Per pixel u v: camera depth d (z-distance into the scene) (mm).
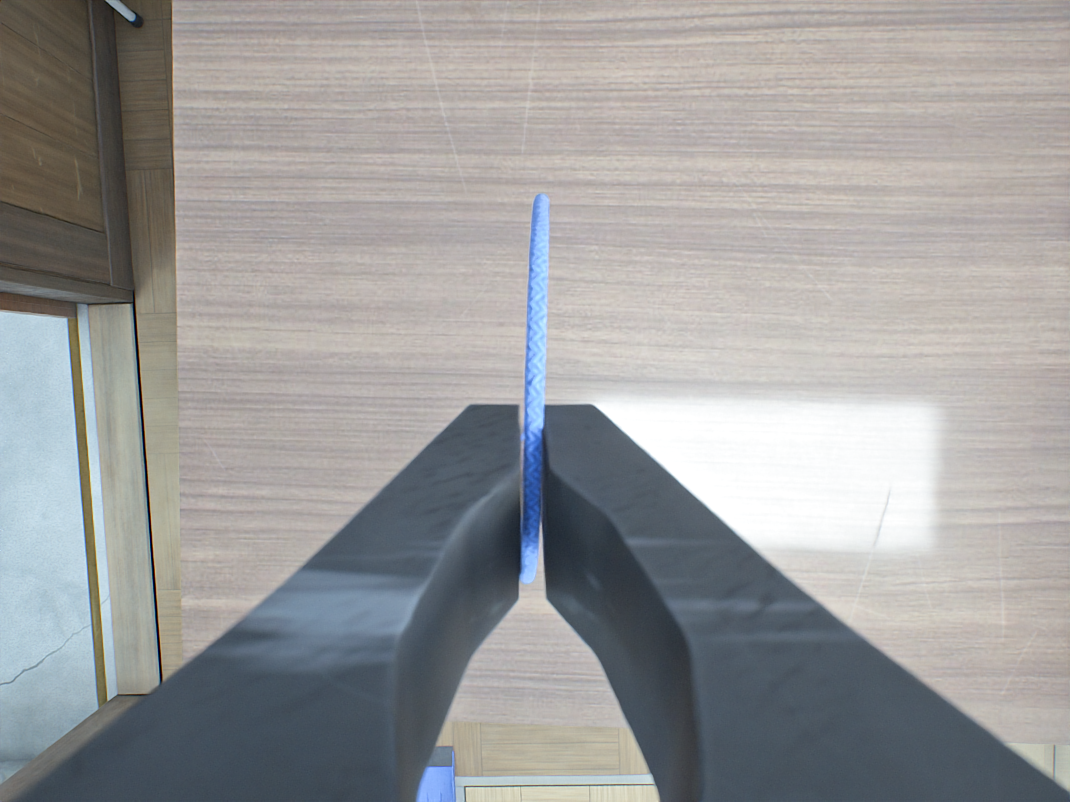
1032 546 457
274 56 452
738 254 451
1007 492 455
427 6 446
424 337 462
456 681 76
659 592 60
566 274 455
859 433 456
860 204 446
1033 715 465
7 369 1311
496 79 448
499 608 87
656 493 75
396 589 60
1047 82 436
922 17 436
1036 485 454
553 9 444
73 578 1336
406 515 71
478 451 85
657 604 60
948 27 436
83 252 1152
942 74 438
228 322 466
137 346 1299
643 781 1324
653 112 446
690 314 454
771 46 441
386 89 451
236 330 466
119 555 1325
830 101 442
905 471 457
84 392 1309
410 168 454
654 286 454
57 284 1088
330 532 473
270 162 457
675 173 448
